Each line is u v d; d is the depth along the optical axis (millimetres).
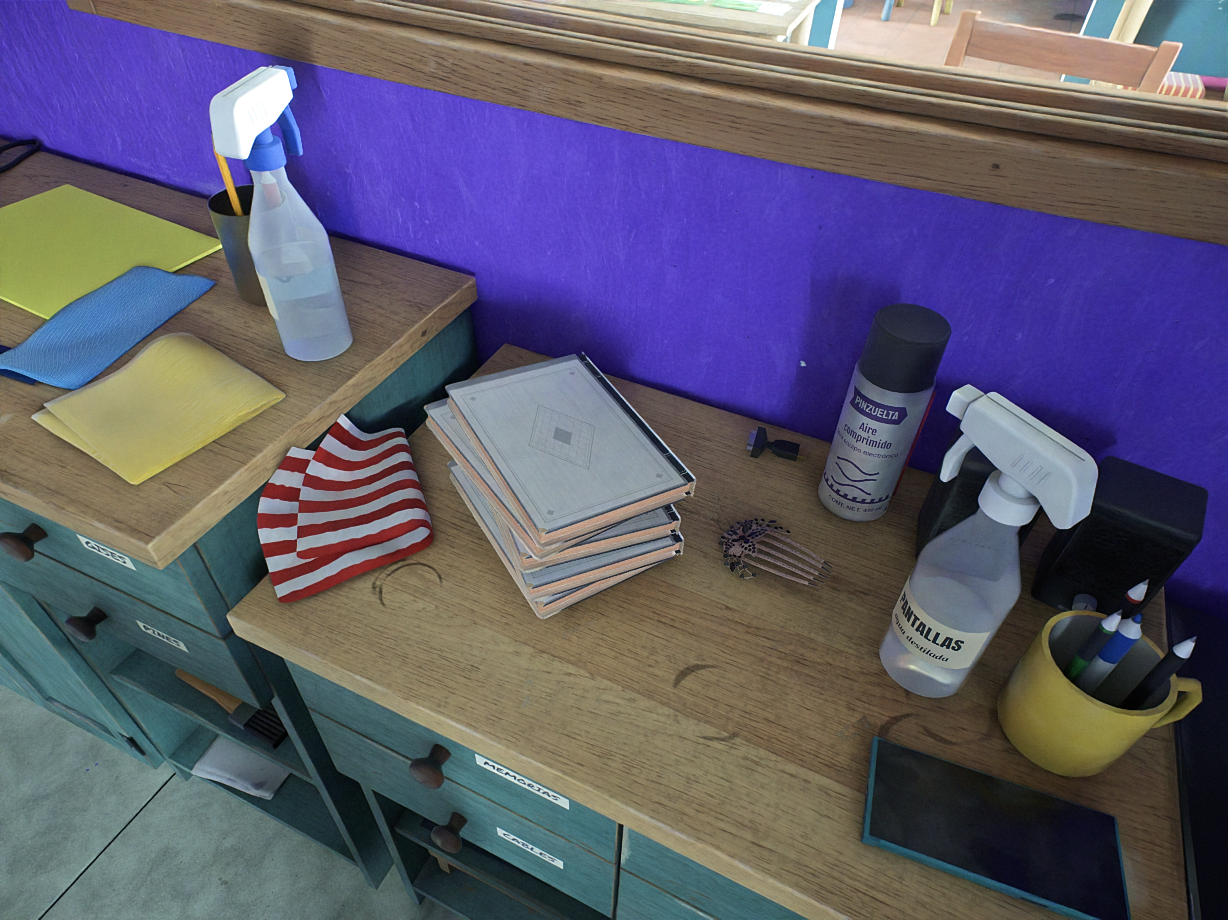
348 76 816
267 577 667
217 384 710
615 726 575
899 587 676
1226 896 539
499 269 889
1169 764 568
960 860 505
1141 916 496
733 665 615
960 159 603
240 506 677
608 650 622
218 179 1001
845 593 670
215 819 1279
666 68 688
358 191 909
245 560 704
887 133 614
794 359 793
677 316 823
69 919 1176
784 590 670
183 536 614
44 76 1022
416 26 768
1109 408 687
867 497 709
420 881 1136
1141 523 576
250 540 701
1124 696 558
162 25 867
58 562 778
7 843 1251
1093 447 716
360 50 776
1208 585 754
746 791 543
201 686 1075
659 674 607
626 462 631
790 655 623
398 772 768
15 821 1275
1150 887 508
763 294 762
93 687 1099
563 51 719
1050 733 534
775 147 657
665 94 670
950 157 605
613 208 775
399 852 1052
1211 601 764
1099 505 586
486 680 600
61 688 1212
